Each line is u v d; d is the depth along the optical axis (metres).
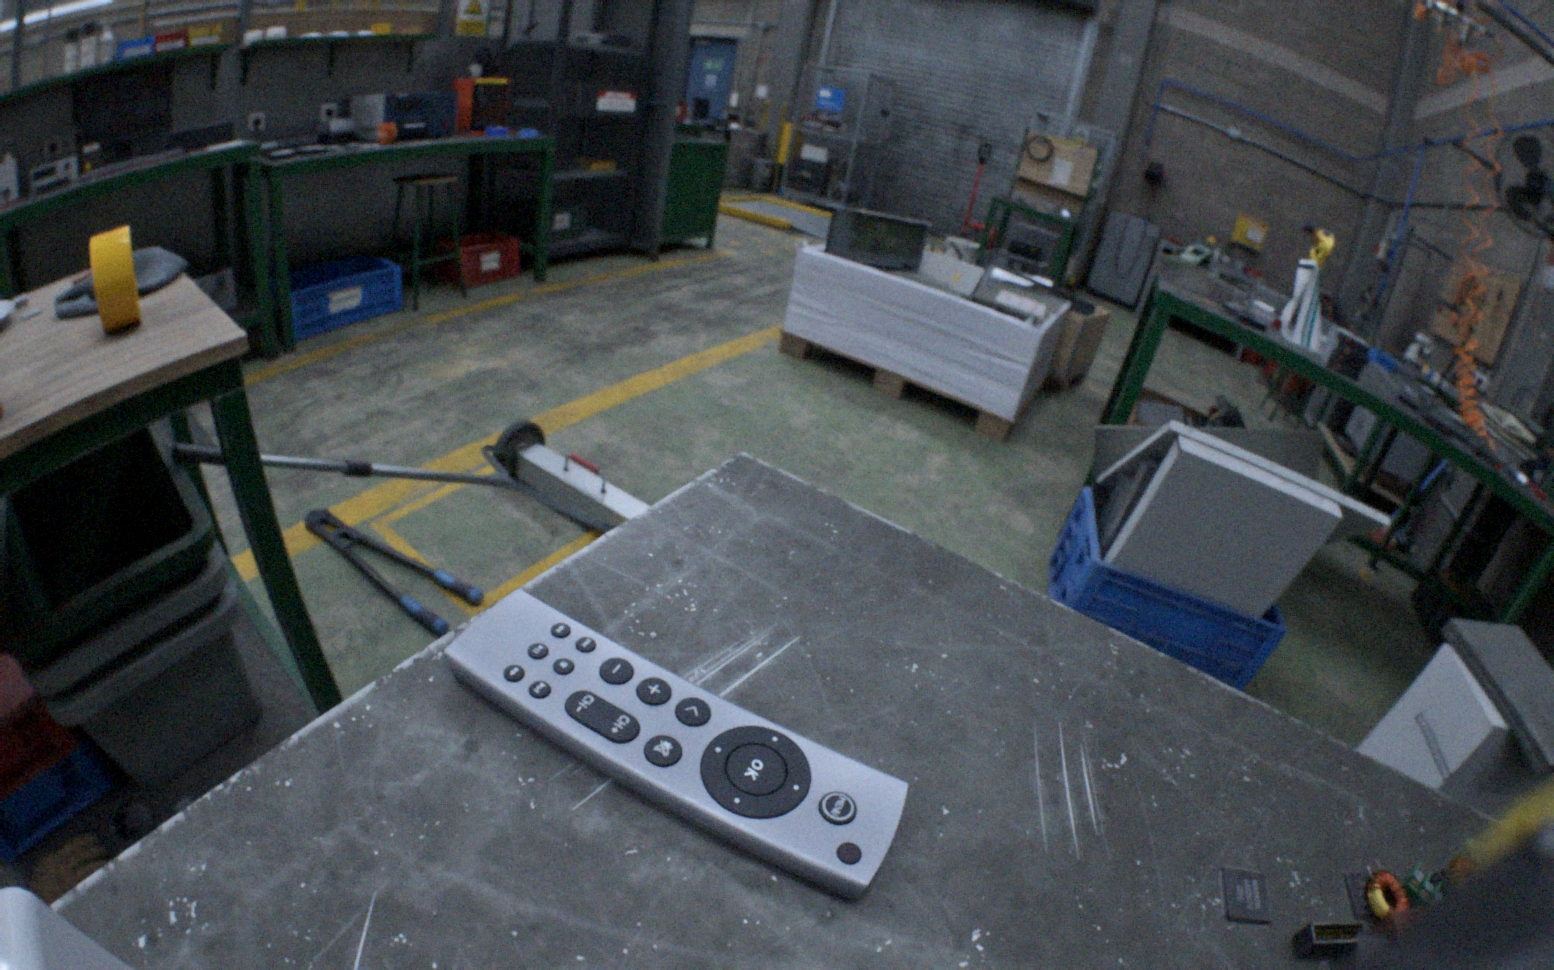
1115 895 0.155
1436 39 2.843
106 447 0.715
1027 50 5.736
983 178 6.643
